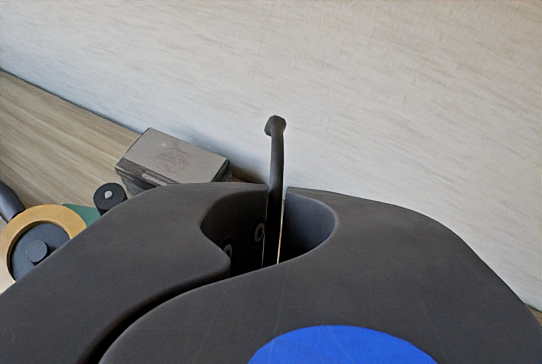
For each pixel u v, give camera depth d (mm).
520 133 243
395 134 305
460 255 53
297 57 293
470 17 205
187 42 332
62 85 493
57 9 372
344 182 377
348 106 306
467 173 296
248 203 90
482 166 283
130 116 468
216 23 301
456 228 349
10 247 298
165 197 70
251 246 96
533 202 279
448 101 258
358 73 279
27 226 314
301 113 336
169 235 52
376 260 50
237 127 390
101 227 52
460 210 330
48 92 510
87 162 434
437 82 252
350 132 326
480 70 227
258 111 359
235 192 83
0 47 503
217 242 76
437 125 278
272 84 326
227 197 79
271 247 121
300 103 328
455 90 249
